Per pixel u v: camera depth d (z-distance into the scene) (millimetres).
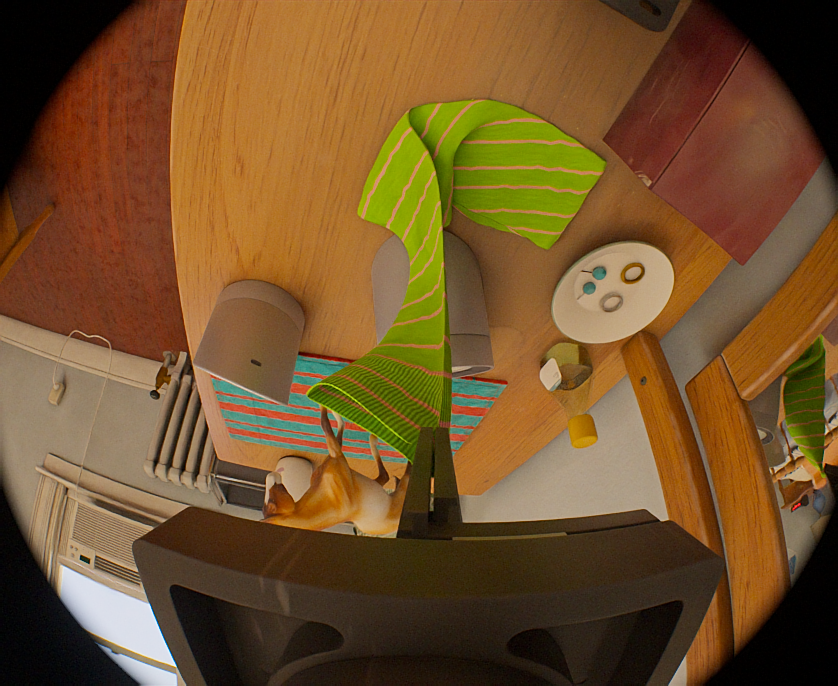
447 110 198
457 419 456
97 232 1122
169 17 612
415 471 96
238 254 277
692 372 334
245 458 561
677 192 166
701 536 217
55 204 976
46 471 1096
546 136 210
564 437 529
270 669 60
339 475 346
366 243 276
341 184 240
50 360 1448
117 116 804
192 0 128
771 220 169
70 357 1510
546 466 553
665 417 293
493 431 491
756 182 152
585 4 144
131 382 1608
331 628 52
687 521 236
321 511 327
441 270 181
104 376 1560
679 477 259
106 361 1604
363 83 189
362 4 150
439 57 178
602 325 322
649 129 170
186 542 50
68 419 1339
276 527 63
